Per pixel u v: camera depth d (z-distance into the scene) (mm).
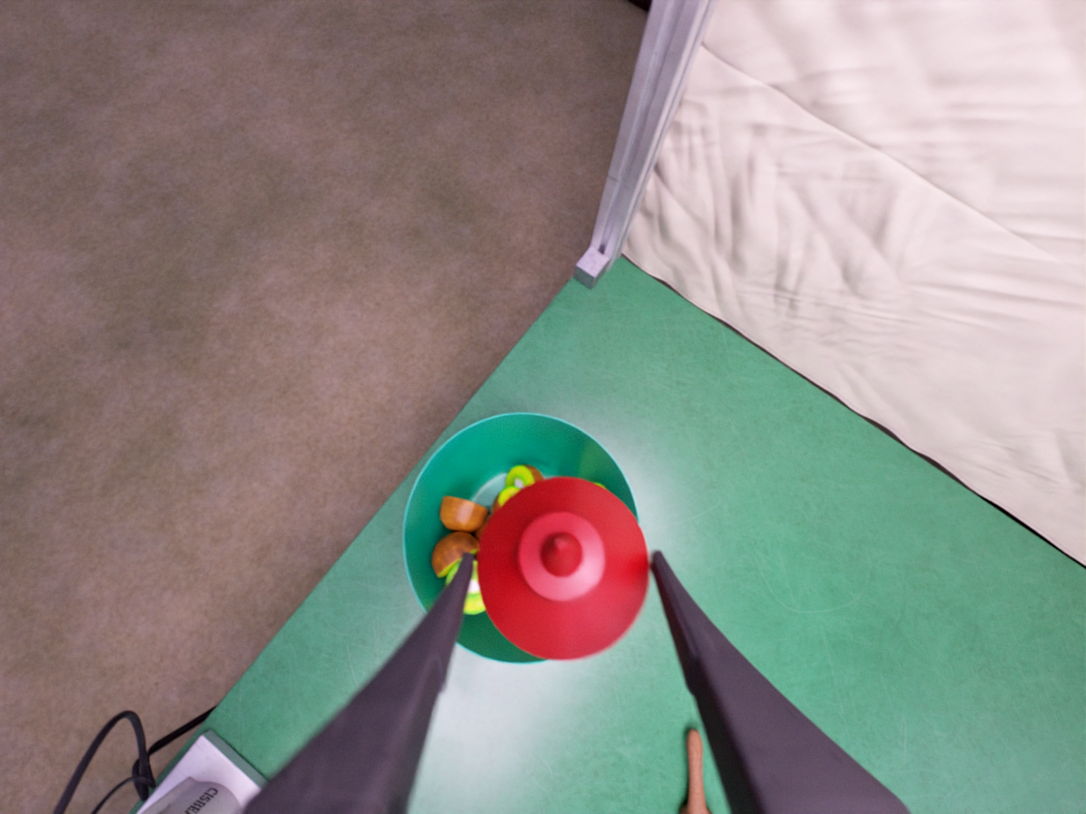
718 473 588
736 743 104
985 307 403
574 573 166
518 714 499
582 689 510
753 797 93
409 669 128
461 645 407
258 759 472
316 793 94
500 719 497
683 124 440
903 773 508
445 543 455
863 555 571
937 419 549
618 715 505
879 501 592
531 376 607
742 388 622
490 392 597
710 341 638
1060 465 488
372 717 112
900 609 557
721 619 540
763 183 436
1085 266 332
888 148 351
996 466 549
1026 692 540
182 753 469
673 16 338
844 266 456
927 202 363
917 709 527
